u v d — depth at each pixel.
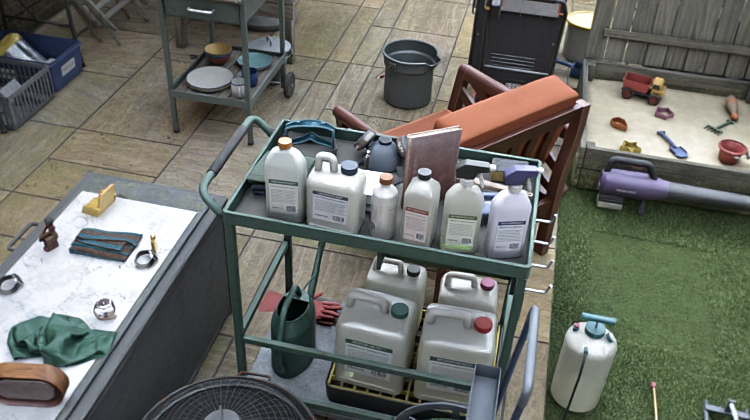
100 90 4.476
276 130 2.464
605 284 3.338
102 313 2.281
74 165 3.867
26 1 4.955
